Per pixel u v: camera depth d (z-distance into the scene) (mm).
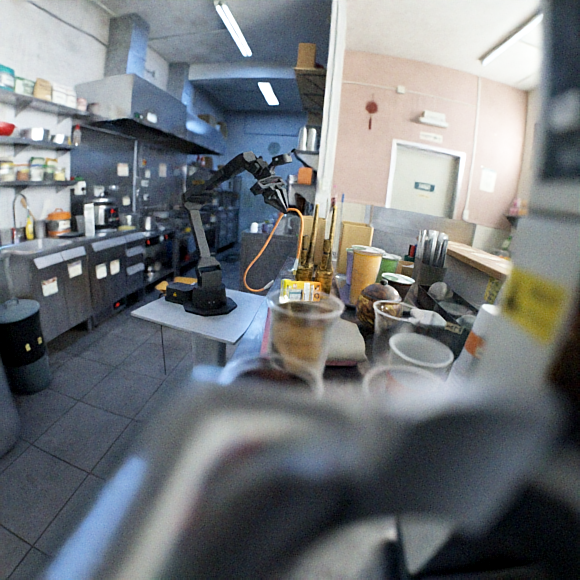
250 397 98
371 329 667
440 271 895
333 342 527
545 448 71
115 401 1501
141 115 2259
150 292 3255
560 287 93
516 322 122
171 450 71
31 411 1255
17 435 1042
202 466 68
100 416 1363
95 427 1281
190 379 105
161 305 1065
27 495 816
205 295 1034
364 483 63
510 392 58
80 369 1715
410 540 171
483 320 374
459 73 2755
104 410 1413
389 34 2381
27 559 592
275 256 2541
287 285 771
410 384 62
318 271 840
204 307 1047
